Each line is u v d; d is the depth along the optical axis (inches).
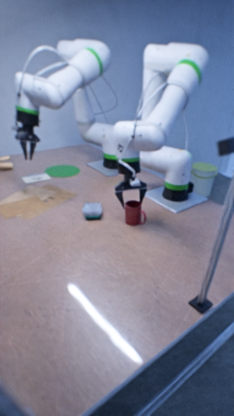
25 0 61.15
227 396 55.11
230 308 74.87
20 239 40.93
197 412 52.14
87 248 40.44
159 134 35.63
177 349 63.12
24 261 36.92
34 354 26.04
